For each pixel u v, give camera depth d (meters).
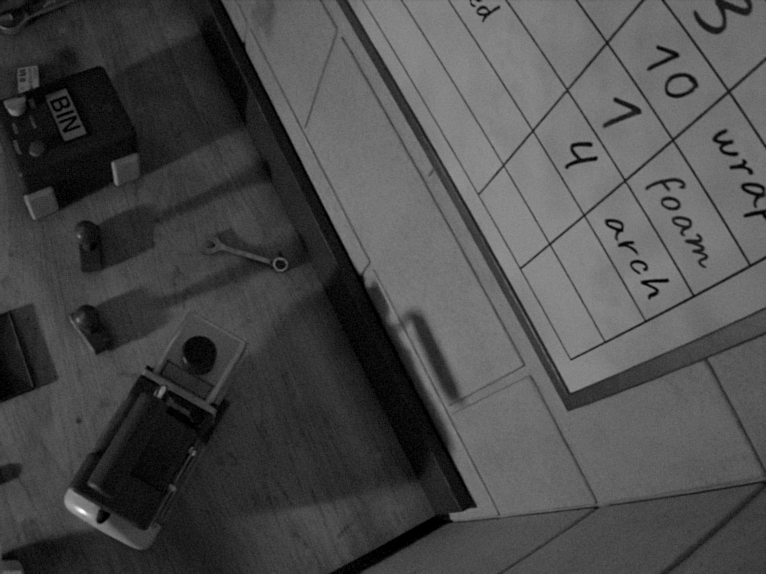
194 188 0.943
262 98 0.926
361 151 0.739
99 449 0.642
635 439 0.494
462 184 0.571
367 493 0.848
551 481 0.623
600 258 0.452
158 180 0.931
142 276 0.873
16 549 0.701
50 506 0.732
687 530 0.384
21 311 0.808
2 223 0.842
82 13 1.002
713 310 0.379
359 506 0.839
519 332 0.588
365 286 0.861
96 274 0.855
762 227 0.330
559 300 0.508
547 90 0.440
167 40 1.026
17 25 0.944
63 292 0.833
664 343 0.424
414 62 0.569
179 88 0.999
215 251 0.909
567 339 0.515
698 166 0.355
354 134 0.739
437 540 0.796
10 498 0.721
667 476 0.474
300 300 0.924
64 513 0.734
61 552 0.716
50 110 0.804
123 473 0.579
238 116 1.009
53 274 0.838
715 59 0.320
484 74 0.493
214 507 0.789
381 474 0.863
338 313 0.919
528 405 0.615
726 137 0.332
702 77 0.331
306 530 0.809
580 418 0.549
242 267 0.918
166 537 0.759
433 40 0.533
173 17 1.047
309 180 0.905
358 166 0.758
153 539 0.680
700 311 0.388
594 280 0.465
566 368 0.529
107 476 0.569
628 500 0.531
